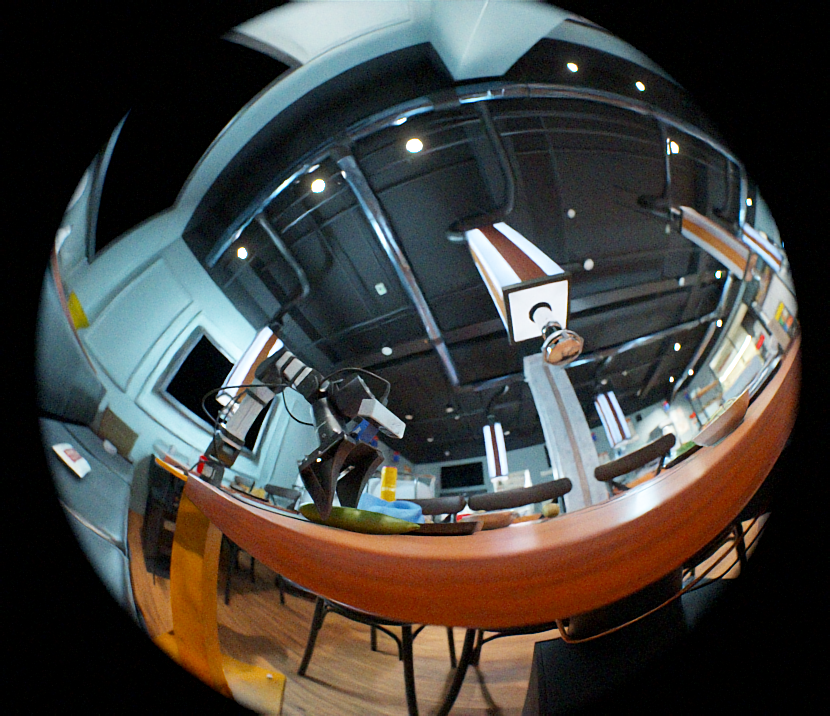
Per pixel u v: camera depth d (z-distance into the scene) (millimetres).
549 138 1075
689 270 1566
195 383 1494
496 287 804
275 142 1130
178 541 170
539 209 1809
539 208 1800
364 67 526
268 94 400
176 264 1292
